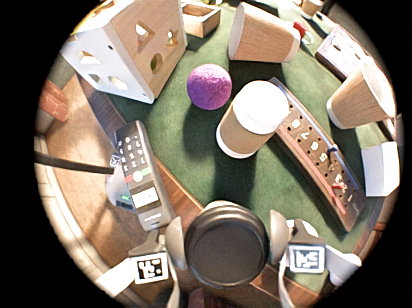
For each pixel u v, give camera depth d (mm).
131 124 183
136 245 757
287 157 209
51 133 892
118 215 797
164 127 211
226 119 143
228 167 201
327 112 235
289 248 59
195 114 219
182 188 191
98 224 763
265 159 207
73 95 1001
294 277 162
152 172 171
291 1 364
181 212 183
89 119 949
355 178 188
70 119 939
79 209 770
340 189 167
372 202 195
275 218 84
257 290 713
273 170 203
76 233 653
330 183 185
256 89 111
